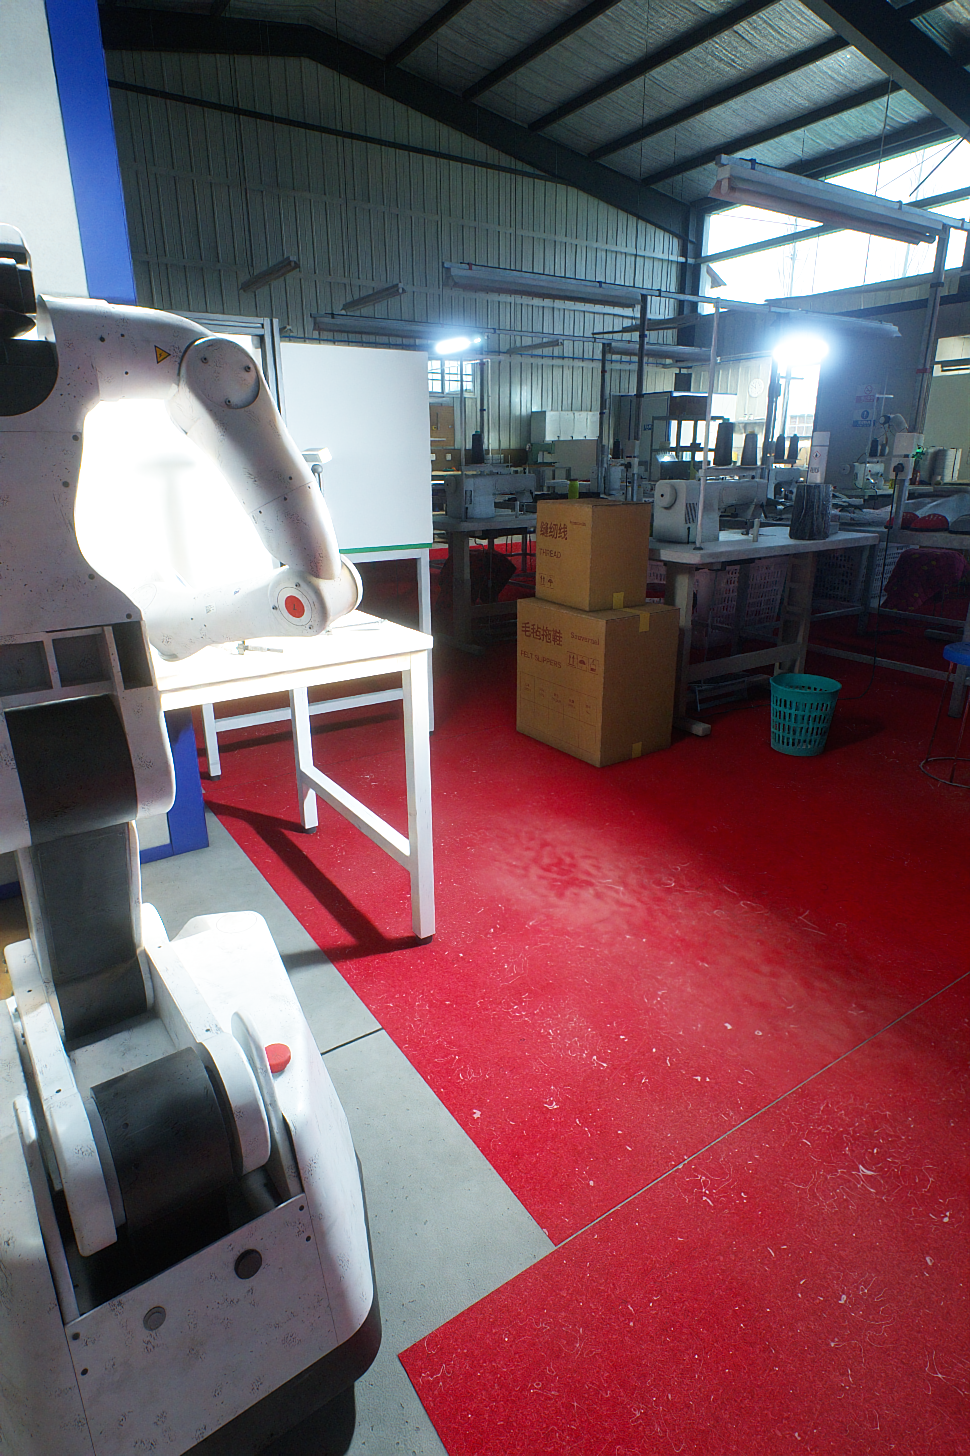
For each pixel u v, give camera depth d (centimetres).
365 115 1097.9
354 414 275.1
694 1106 142.0
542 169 1256.5
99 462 191.3
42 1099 87.4
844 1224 120.0
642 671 294.6
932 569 513.6
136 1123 82.1
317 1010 167.5
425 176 1165.7
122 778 87.3
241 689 147.2
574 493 578.9
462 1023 163.2
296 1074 99.2
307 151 1069.7
